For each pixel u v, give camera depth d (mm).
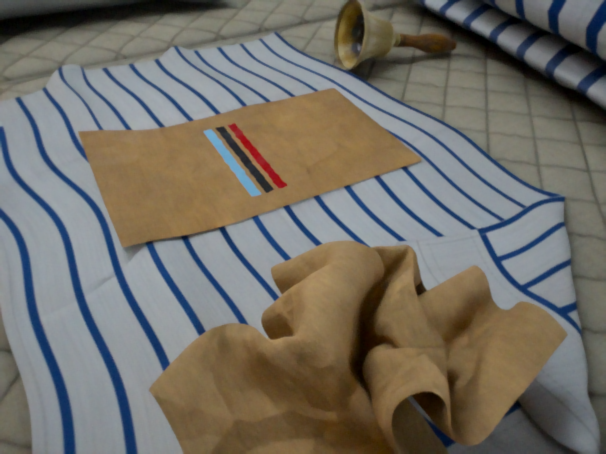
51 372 300
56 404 285
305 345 245
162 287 345
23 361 305
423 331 275
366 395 269
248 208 416
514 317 271
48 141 482
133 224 383
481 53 686
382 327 285
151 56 656
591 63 549
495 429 283
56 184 434
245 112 530
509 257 382
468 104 578
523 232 399
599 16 486
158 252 366
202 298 341
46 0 670
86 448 267
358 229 404
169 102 547
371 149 489
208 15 763
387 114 542
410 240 397
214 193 430
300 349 246
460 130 534
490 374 252
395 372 247
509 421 287
